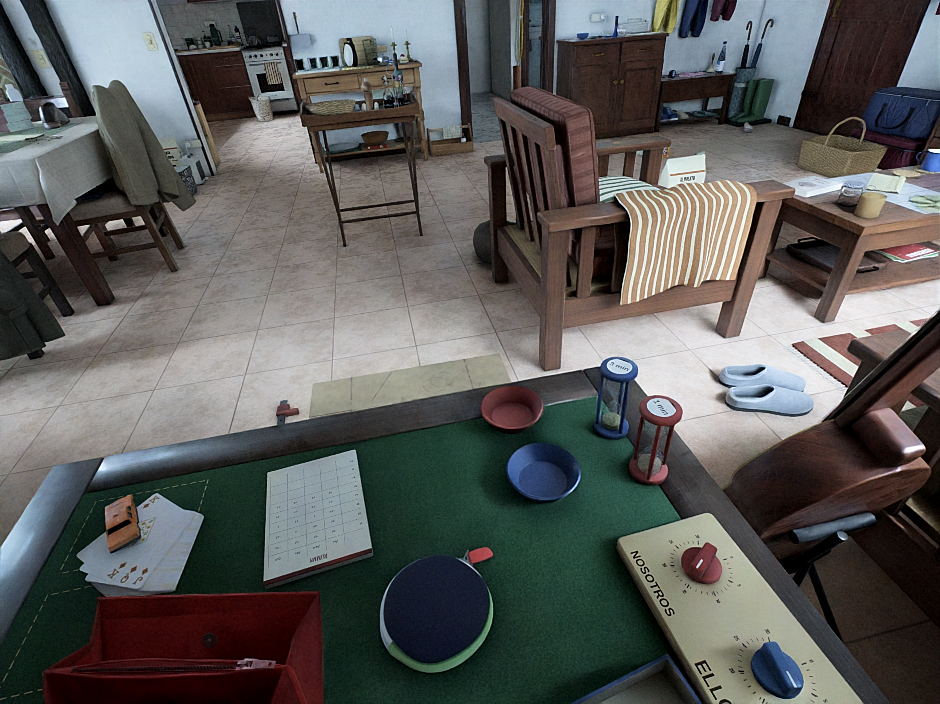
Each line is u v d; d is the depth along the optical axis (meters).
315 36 4.244
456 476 0.566
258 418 1.777
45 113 2.673
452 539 0.500
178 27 7.042
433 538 0.502
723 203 1.588
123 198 2.632
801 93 4.555
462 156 4.667
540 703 0.378
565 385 0.686
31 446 1.735
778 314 2.107
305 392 1.883
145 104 4.273
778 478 0.721
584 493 0.535
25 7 3.717
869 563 1.193
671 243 1.635
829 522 0.778
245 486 0.575
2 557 0.517
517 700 0.381
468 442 0.609
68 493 0.584
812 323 2.036
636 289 1.687
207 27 7.109
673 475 0.547
